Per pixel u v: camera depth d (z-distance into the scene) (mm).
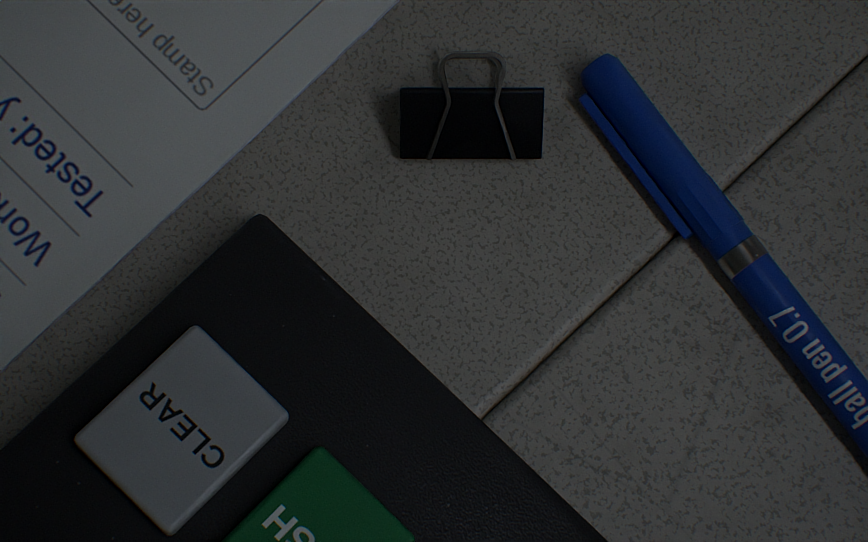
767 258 357
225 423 331
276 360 342
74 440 329
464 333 361
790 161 371
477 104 361
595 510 353
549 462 355
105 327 360
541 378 359
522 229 366
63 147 367
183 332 342
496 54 356
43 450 332
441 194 368
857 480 355
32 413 355
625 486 354
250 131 369
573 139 371
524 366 360
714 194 359
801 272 365
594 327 362
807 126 373
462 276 364
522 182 369
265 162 369
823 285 365
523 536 336
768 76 375
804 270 365
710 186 360
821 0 380
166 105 370
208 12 375
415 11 378
